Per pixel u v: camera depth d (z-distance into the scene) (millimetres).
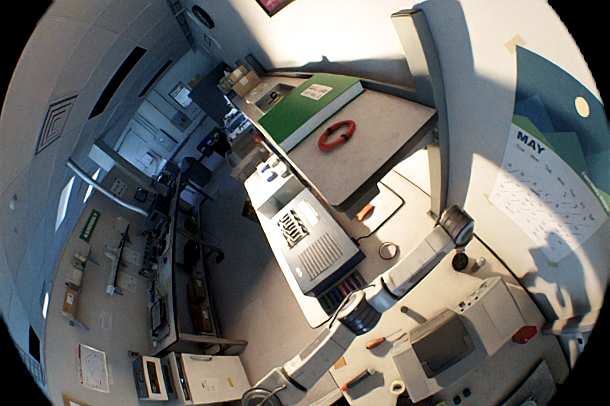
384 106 404
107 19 434
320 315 752
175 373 1012
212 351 1735
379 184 919
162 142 4894
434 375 308
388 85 397
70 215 2411
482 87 213
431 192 602
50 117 520
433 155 450
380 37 333
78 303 874
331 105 476
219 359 1474
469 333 325
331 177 384
